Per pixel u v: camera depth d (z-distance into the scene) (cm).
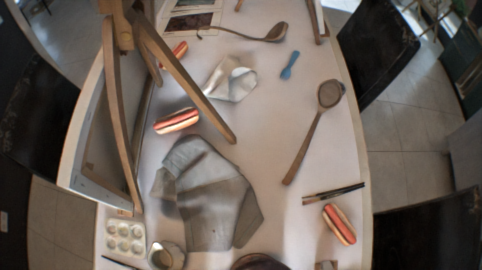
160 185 50.9
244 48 69.9
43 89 54.3
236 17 77.8
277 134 56.9
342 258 42.8
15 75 97.4
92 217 115.6
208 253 45.0
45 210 114.3
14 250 77.9
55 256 99.4
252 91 62.5
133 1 19.0
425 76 163.5
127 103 39.6
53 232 107.6
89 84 20.3
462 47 120.4
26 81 45.4
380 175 123.9
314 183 51.3
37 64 49.5
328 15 194.1
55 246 103.0
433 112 144.4
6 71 84.9
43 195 119.3
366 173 51.6
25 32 95.0
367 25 70.7
